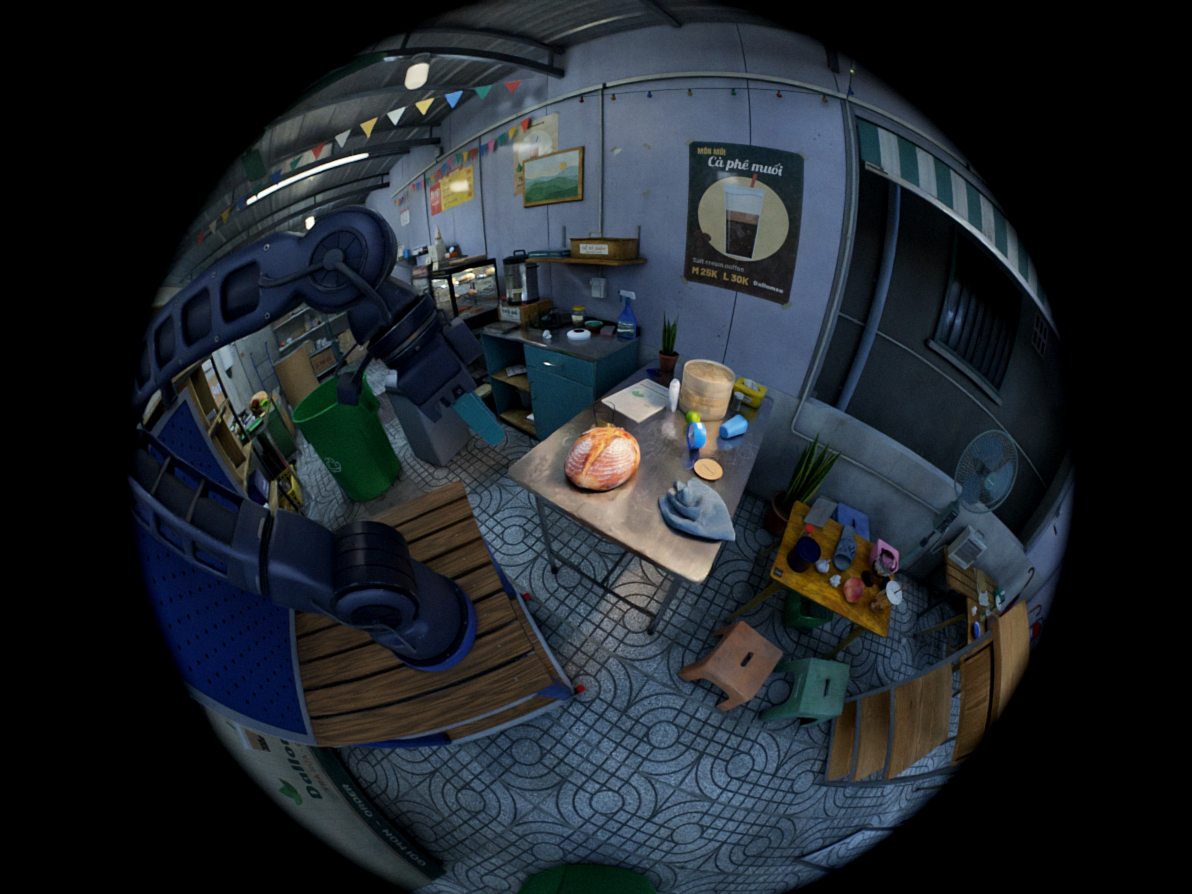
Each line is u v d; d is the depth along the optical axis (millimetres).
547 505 1743
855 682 813
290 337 2832
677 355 1391
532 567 1443
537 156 1176
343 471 1469
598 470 816
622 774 705
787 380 1278
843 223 663
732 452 980
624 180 1090
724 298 1243
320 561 238
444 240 2091
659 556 700
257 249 56
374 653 389
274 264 75
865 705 563
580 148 1030
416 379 184
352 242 107
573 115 879
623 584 1381
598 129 910
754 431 1072
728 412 1163
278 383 2931
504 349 2046
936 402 1186
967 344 765
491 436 292
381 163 1487
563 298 1814
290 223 1436
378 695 326
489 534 1580
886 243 881
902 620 967
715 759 716
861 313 1352
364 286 126
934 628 706
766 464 1621
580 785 664
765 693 912
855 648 955
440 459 1910
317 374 3384
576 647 1147
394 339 174
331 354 3481
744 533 1578
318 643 361
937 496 895
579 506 815
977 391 827
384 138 981
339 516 1581
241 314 78
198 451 178
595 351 1444
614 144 952
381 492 1751
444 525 638
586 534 1598
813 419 1288
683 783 648
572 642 1164
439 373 192
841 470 1306
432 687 368
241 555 134
